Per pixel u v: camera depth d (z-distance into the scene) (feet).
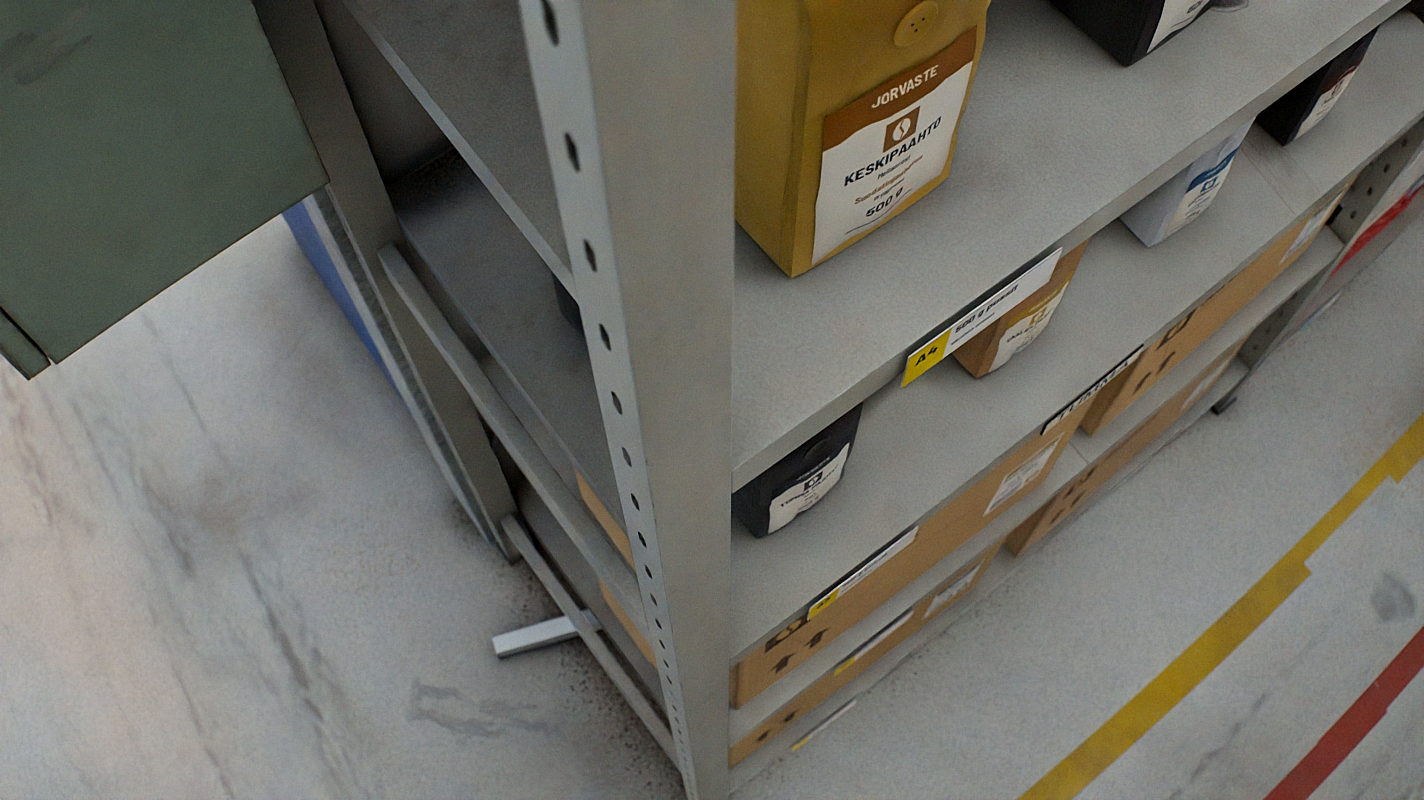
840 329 1.895
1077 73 2.102
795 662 3.910
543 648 5.690
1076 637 5.715
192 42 1.887
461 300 3.223
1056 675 5.643
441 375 4.143
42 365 2.208
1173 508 5.970
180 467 6.029
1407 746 5.467
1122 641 5.705
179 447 6.072
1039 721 5.558
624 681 5.099
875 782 5.453
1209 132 2.068
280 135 2.197
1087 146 2.039
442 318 3.307
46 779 5.375
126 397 6.183
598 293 1.247
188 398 6.182
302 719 5.537
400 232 3.403
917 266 1.940
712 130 1.046
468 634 5.712
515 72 2.091
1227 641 5.697
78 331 2.209
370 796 5.403
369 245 3.355
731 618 2.895
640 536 1.954
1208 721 5.545
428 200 3.348
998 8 2.160
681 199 1.103
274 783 5.413
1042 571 5.844
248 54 1.992
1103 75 2.102
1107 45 2.096
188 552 5.851
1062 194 1.998
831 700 5.111
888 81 1.593
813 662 4.015
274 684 5.600
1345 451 6.094
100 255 2.105
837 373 1.866
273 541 5.880
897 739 5.530
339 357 6.276
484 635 5.711
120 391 6.197
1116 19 2.026
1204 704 5.578
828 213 1.795
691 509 1.798
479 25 2.136
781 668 3.838
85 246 2.061
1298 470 6.051
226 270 6.486
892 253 1.949
